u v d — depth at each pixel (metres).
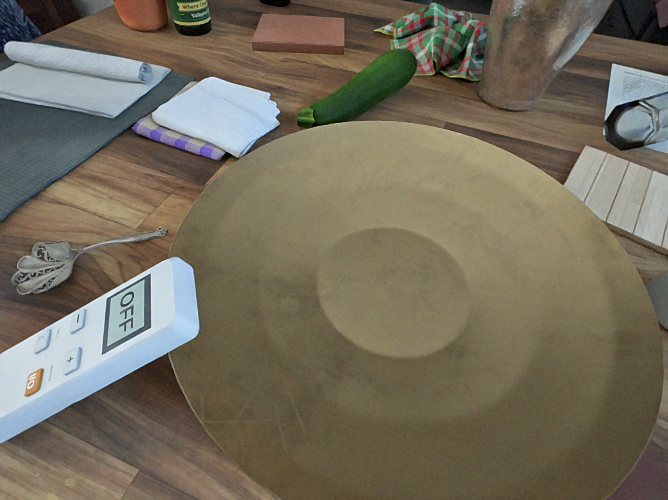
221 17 0.636
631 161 0.413
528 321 0.261
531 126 0.452
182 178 0.365
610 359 0.223
